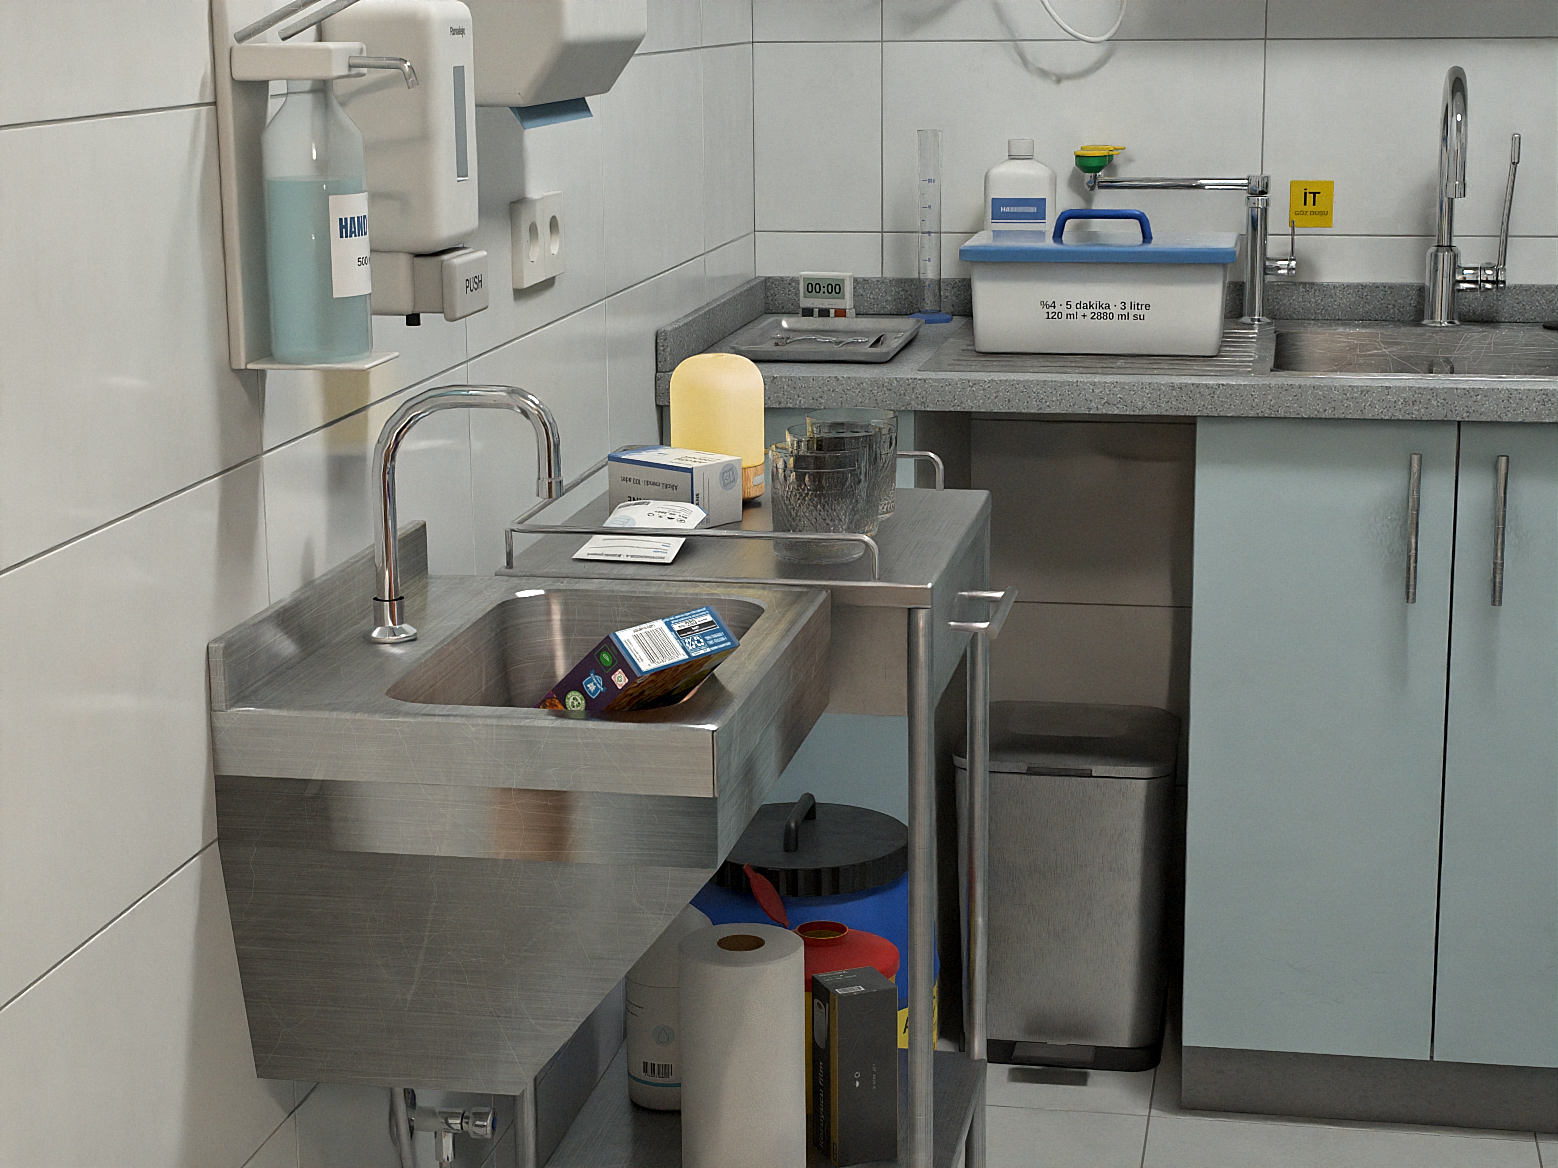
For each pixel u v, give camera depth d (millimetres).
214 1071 1933
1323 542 3108
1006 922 3437
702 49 3385
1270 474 3103
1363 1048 3226
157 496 1805
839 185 3705
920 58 3649
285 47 1863
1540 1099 3251
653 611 2259
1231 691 3164
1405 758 3144
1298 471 3097
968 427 3689
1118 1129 3280
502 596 2247
